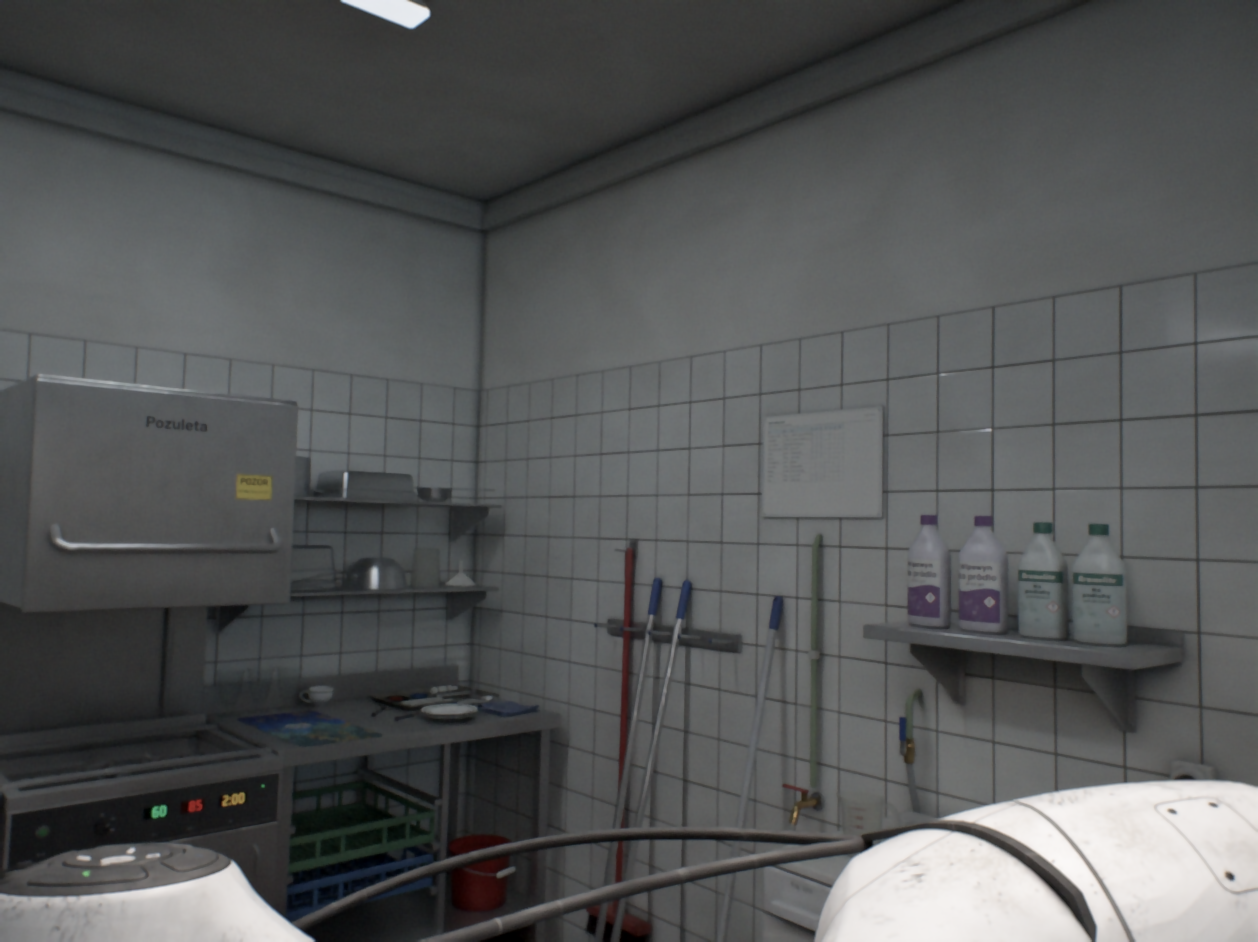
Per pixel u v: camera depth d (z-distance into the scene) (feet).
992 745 7.928
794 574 9.496
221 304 11.601
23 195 10.360
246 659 11.650
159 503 8.773
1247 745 6.625
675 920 10.429
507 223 13.500
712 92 10.339
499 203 13.737
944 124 8.583
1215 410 6.868
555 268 12.682
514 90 10.399
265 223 11.966
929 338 8.545
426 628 13.179
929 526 7.905
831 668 9.117
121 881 1.024
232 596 9.154
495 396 13.519
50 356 10.446
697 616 10.429
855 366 9.103
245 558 9.240
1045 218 7.862
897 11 8.702
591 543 11.806
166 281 11.220
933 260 8.583
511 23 9.035
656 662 10.856
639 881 1.246
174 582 8.835
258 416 9.356
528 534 12.770
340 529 12.438
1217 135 6.985
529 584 12.693
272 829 9.338
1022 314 7.935
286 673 11.947
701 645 10.307
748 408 10.053
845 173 9.337
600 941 10.147
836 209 9.391
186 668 10.900
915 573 7.914
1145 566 7.145
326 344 12.413
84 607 8.376
